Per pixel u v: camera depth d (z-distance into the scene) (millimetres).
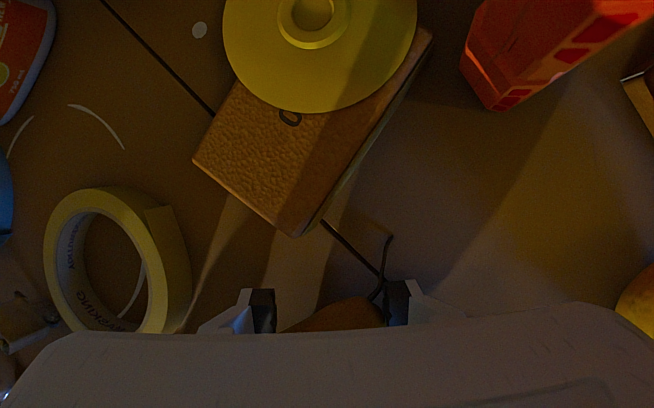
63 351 103
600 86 155
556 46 70
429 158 175
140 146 207
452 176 173
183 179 202
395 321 157
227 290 201
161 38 200
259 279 197
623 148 155
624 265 158
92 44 212
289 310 195
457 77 169
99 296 223
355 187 183
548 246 165
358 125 154
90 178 218
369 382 96
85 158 218
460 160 172
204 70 195
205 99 196
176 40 198
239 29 159
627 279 158
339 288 188
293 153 160
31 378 89
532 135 164
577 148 160
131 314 218
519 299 170
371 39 148
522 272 169
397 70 149
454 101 170
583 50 68
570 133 160
